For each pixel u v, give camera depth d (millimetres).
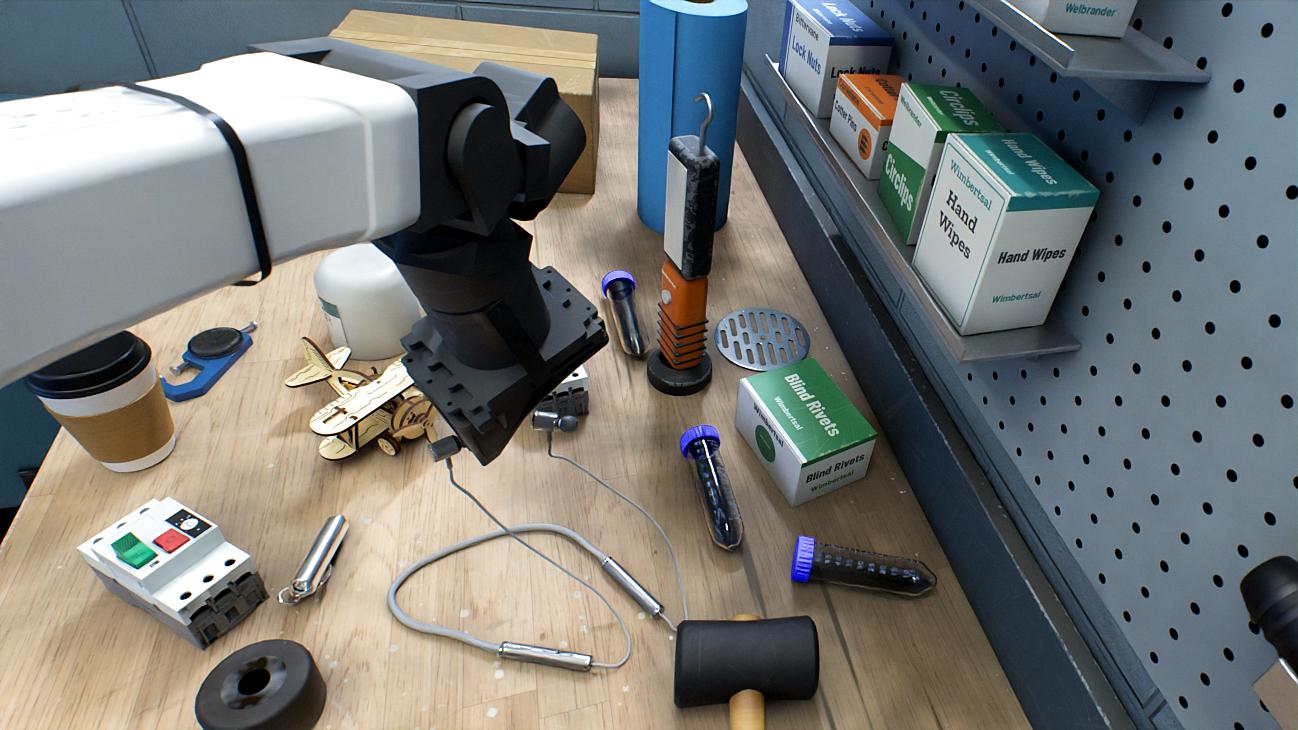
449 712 497
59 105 199
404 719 490
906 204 512
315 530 577
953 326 455
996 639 595
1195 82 370
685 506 654
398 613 535
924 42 611
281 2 1085
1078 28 369
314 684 469
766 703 539
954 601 630
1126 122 415
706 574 608
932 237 466
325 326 738
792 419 674
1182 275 388
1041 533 563
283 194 242
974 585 620
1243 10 343
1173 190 388
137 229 200
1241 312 357
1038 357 505
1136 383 424
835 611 604
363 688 499
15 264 173
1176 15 378
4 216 169
